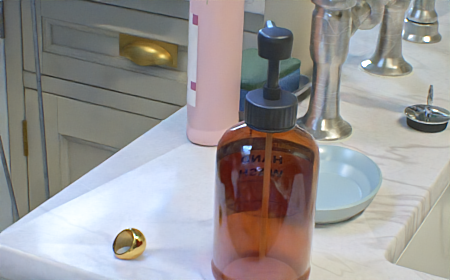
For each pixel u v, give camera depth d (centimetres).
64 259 74.8
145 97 158.1
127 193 84.7
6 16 164.5
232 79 92.3
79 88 163.1
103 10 155.6
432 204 90.1
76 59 161.3
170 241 77.9
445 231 103.1
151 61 152.4
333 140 95.9
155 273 73.6
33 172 173.9
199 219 81.2
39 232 78.3
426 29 123.3
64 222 79.8
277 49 65.6
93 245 76.8
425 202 87.1
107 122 163.0
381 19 102.6
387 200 85.6
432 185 88.7
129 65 157.6
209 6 88.1
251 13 144.6
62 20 160.1
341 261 76.2
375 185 83.2
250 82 99.2
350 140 96.5
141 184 86.3
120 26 155.3
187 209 82.6
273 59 66.0
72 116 165.8
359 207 80.6
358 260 76.5
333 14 92.0
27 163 174.2
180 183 86.8
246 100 67.8
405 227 82.0
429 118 98.5
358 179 87.2
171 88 155.2
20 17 163.4
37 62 135.4
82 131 165.9
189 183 86.9
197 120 92.8
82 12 157.5
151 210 82.2
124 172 88.3
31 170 174.0
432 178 89.8
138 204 83.1
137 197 84.2
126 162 90.1
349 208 79.6
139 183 86.5
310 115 96.9
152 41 153.5
